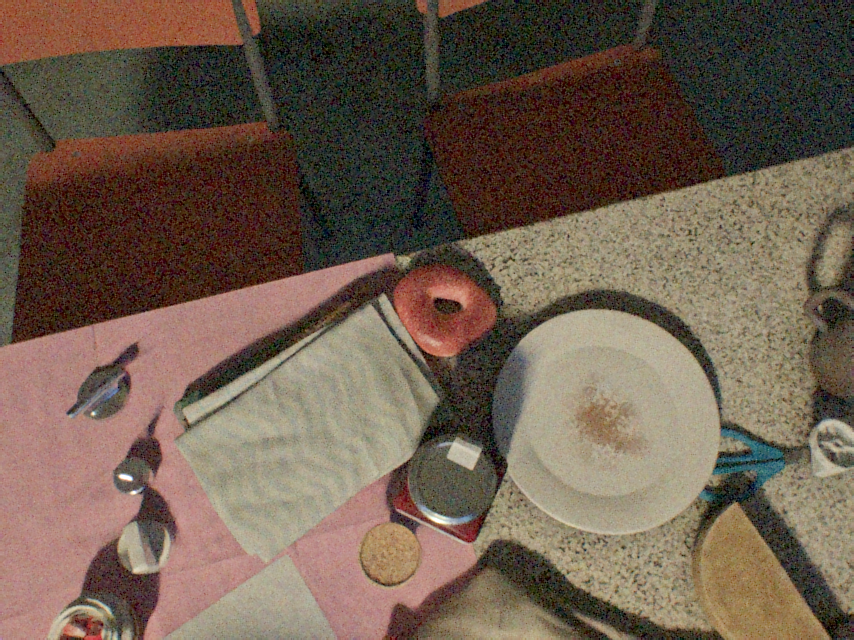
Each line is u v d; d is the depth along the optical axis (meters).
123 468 0.581
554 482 0.608
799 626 0.551
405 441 0.600
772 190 0.710
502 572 0.573
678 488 0.602
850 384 0.605
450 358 0.653
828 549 0.600
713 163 1.043
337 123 1.595
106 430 0.630
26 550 0.597
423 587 0.588
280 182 1.034
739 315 0.667
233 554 0.596
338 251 1.494
